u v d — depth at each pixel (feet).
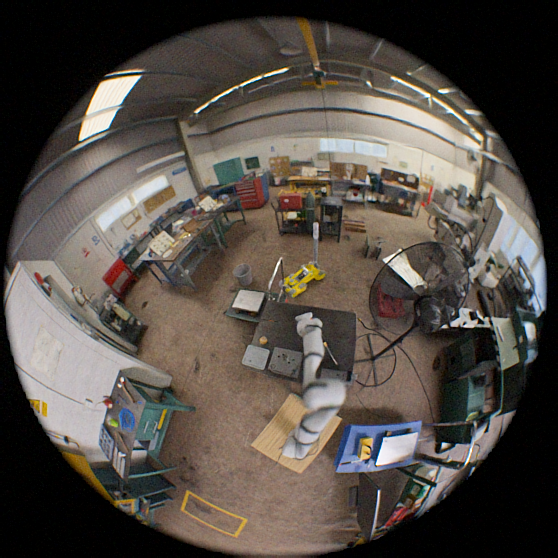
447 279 1.950
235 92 8.670
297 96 9.410
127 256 9.436
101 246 7.705
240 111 12.276
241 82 5.533
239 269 8.106
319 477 2.299
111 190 7.112
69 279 4.441
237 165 13.187
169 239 7.696
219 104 10.186
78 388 1.190
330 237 9.993
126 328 7.619
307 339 1.776
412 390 3.499
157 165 10.956
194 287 8.411
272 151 16.916
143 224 11.768
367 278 7.299
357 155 13.943
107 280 7.846
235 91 8.430
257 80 6.798
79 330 1.790
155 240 7.037
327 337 3.428
